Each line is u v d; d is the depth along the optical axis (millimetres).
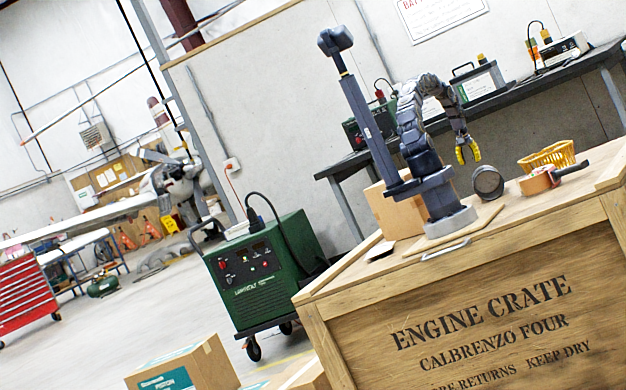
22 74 28478
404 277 3591
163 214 18823
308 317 3746
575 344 3459
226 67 7737
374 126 3670
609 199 3304
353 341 3727
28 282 17264
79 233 19845
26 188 27398
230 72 7734
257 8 25823
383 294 3630
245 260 7238
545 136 7062
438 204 3655
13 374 13016
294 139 7676
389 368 3702
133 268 21761
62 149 28557
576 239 3384
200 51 7779
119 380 9153
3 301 17136
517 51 7006
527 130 7094
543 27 6684
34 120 28670
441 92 4055
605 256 3365
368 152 6745
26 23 28113
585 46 6601
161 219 26614
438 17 7128
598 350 3437
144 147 27614
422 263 3558
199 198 18371
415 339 3645
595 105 6911
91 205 28336
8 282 17188
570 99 6956
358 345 3723
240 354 7900
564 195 3472
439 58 7192
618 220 3309
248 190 7888
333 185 6929
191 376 4672
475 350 3580
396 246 3976
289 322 7840
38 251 26741
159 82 27148
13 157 27830
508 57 7034
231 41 7680
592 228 3360
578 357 3464
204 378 4666
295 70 7561
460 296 3557
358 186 7586
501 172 7214
